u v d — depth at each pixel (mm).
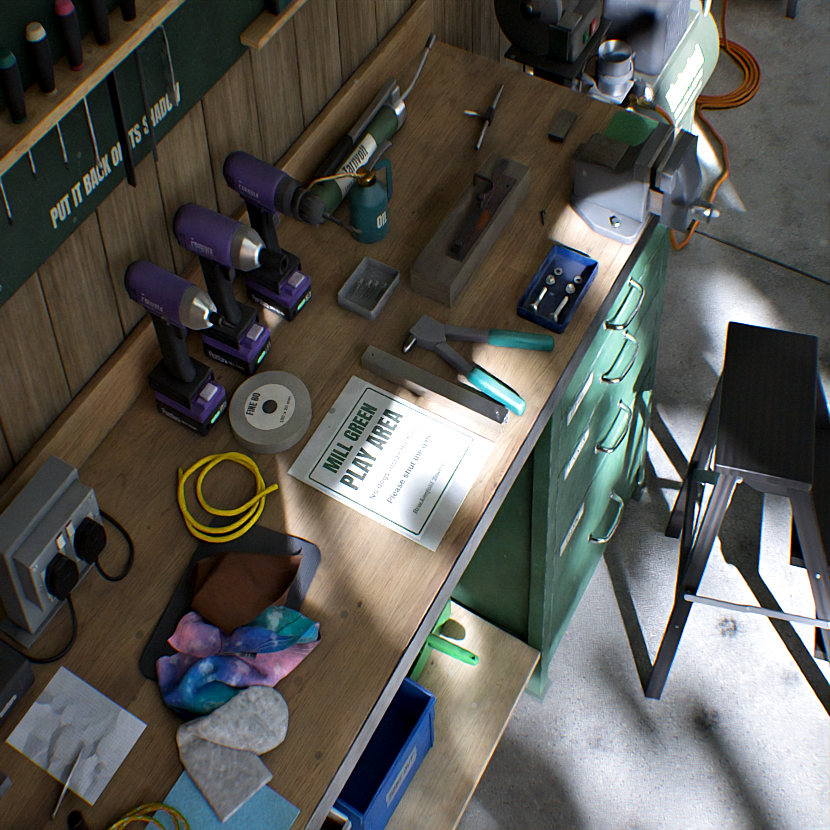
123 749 1835
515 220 2505
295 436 2167
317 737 1833
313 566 2013
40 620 1963
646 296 2760
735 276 3745
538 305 2351
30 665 1881
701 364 3535
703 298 3695
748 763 2798
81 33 1882
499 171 2510
